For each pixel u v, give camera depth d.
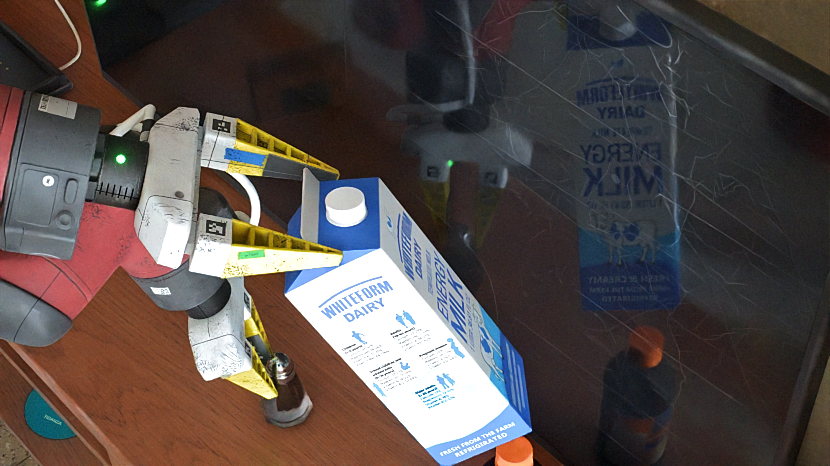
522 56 0.982
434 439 1.089
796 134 0.813
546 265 1.112
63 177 0.906
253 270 0.935
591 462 1.238
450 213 1.188
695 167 0.901
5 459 2.044
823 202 0.827
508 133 1.050
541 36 0.952
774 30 1.102
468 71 1.046
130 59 1.569
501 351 1.105
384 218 0.994
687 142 0.893
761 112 0.826
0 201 0.913
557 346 1.171
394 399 1.058
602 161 0.976
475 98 1.059
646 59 0.880
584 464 1.250
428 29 1.057
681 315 1.005
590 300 1.090
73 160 0.906
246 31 1.301
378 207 0.996
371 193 1.008
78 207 0.915
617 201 0.989
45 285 1.079
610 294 1.063
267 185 1.462
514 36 0.976
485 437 1.089
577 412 1.207
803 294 0.887
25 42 1.766
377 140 1.218
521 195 1.084
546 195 1.056
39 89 1.709
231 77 1.384
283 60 1.274
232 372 1.247
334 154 1.299
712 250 0.935
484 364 1.053
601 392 1.155
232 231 0.937
